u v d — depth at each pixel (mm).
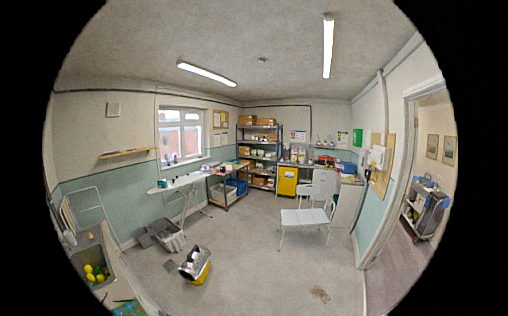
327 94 2479
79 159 685
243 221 2382
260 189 3837
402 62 447
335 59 1055
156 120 1742
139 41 608
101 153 988
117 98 1092
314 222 1543
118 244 1043
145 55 849
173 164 2217
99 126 926
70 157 558
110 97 991
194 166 2578
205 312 656
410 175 632
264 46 1053
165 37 700
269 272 1252
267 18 640
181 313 569
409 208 1211
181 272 953
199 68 1439
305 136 3293
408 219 1116
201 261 1124
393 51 476
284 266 1326
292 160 3058
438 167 695
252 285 1066
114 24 277
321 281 973
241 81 2148
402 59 417
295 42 922
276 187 3271
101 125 951
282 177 3193
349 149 2779
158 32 604
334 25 556
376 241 836
